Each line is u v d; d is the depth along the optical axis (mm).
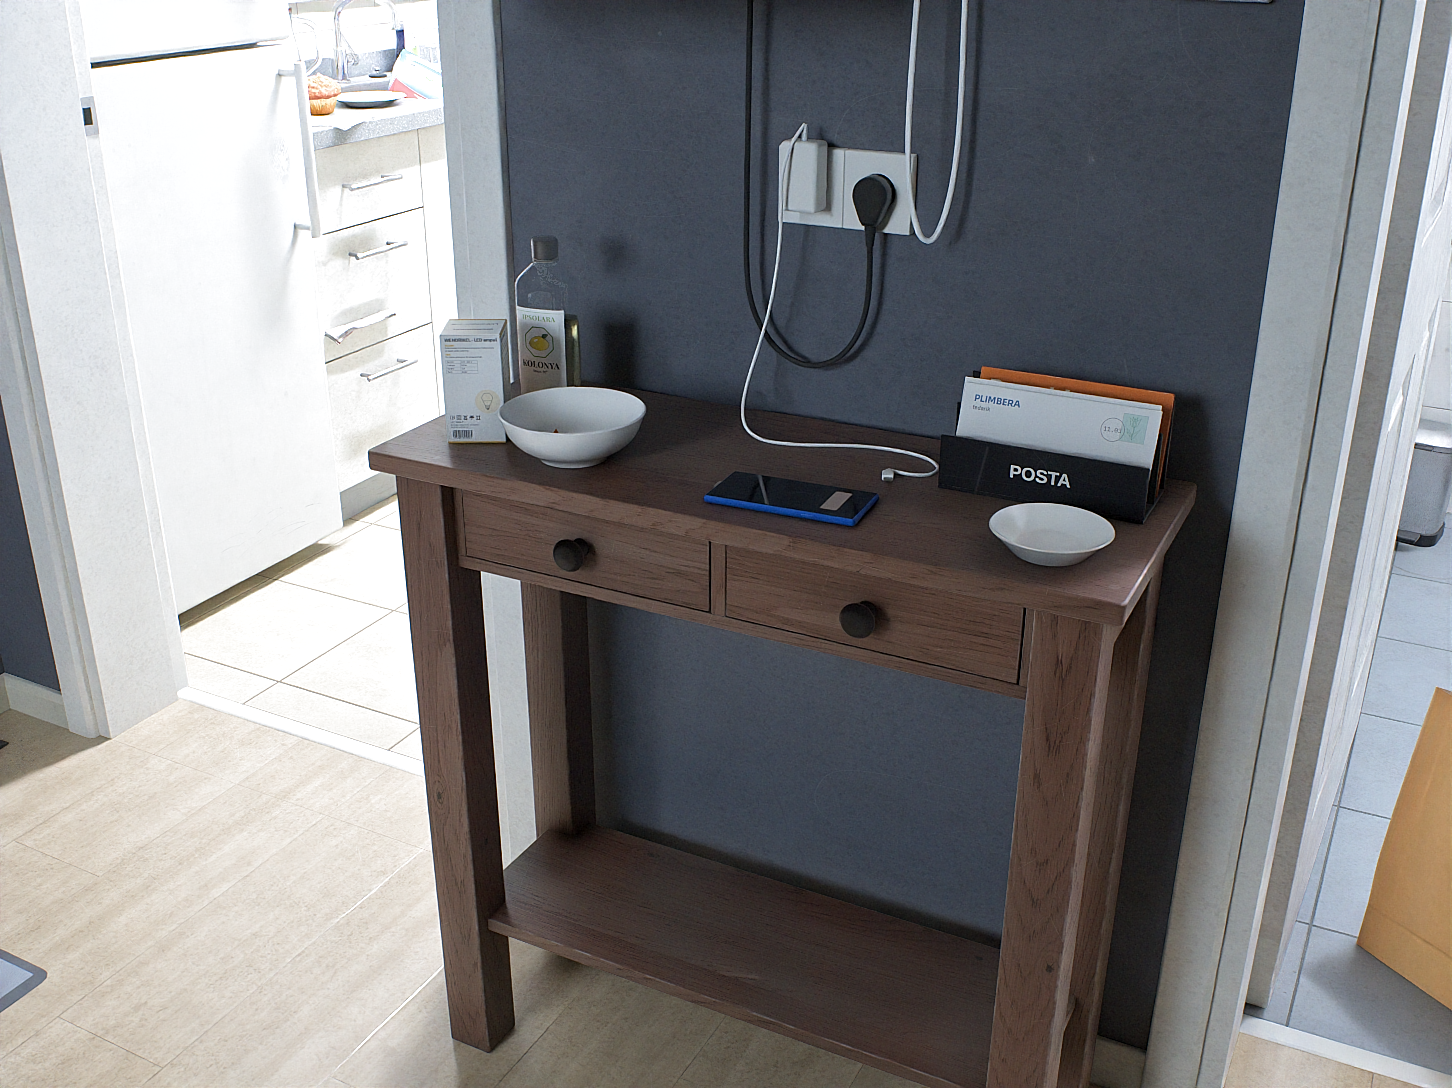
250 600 3010
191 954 1992
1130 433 1350
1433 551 3246
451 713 1628
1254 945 1748
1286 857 1795
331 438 3155
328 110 3189
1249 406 1395
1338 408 1372
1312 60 1260
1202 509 1469
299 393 3039
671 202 1623
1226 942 1635
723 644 1812
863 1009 1614
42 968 1961
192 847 2220
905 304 1538
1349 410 1385
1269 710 1512
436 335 3491
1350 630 1816
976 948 1708
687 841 1961
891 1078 1787
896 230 1501
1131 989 1717
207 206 2720
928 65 1435
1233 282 1375
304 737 2514
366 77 3878
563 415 1543
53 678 2523
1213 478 1452
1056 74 1381
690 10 1529
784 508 1353
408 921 2063
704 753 1891
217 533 2904
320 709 2605
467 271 1788
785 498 1373
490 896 1756
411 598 1592
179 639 2635
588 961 1702
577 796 1904
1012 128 1419
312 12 3724
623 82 1596
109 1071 1787
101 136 2477
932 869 1789
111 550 2431
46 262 2211
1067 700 1265
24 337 2227
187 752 2470
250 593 3040
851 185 1506
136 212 2575
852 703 1754
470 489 1468
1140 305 1424
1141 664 1457
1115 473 1333
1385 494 1934
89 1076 1779
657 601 1461
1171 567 1506
